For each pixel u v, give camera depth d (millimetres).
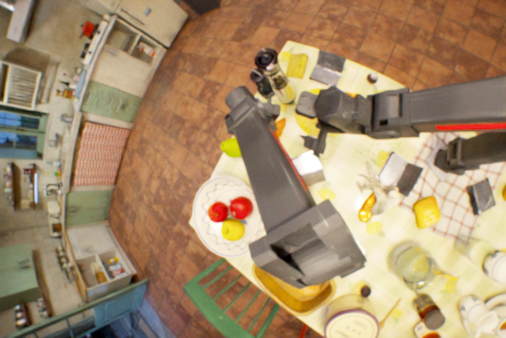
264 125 230
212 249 589
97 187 2262
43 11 843
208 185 603
